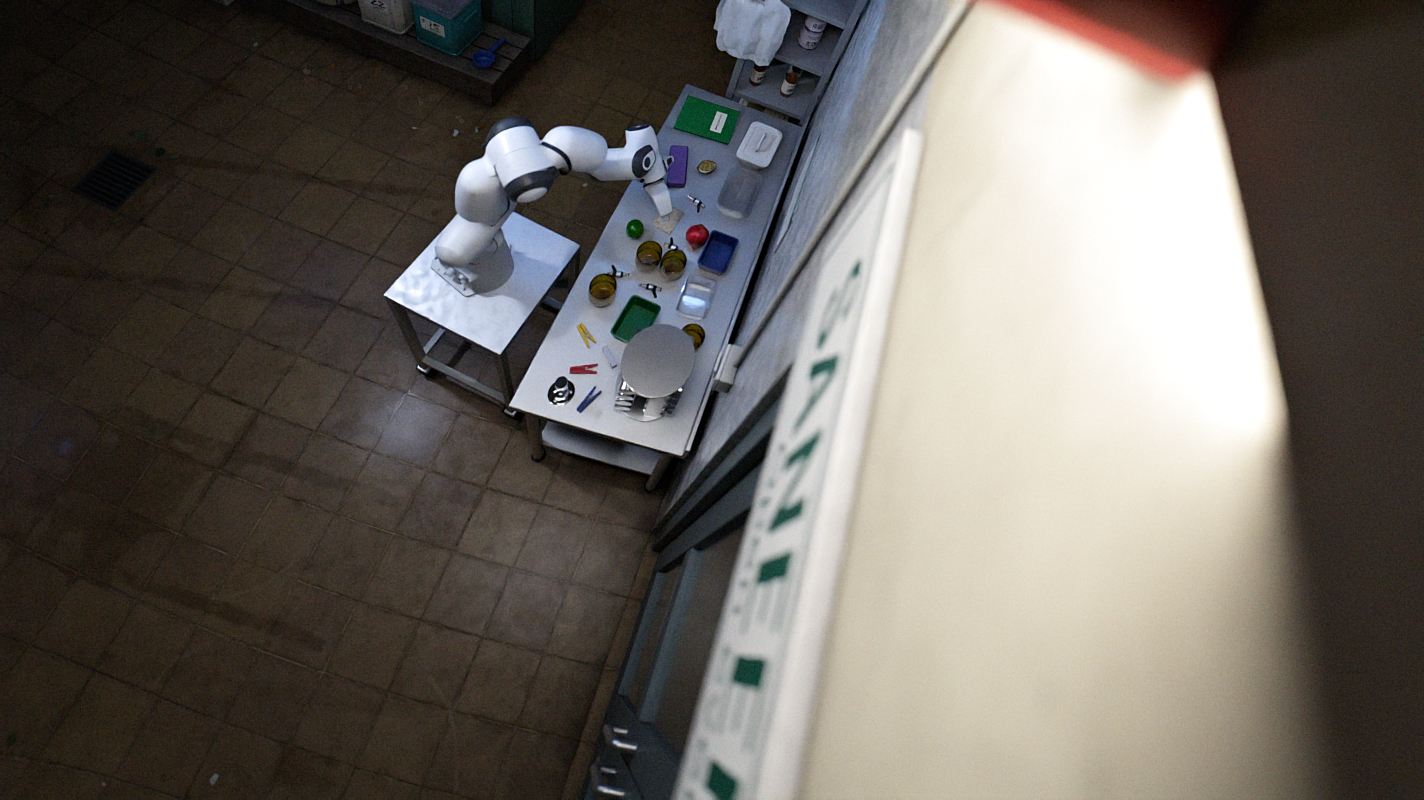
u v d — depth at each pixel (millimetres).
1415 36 175
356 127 2613
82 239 1897
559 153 1558
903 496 364
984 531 272
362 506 1879
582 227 2794
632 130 1943
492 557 1957
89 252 1888
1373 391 145
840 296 642
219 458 1763
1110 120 322
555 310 2537
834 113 1831
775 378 958
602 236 2042
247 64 2546
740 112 2577
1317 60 207
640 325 1923
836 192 1143
